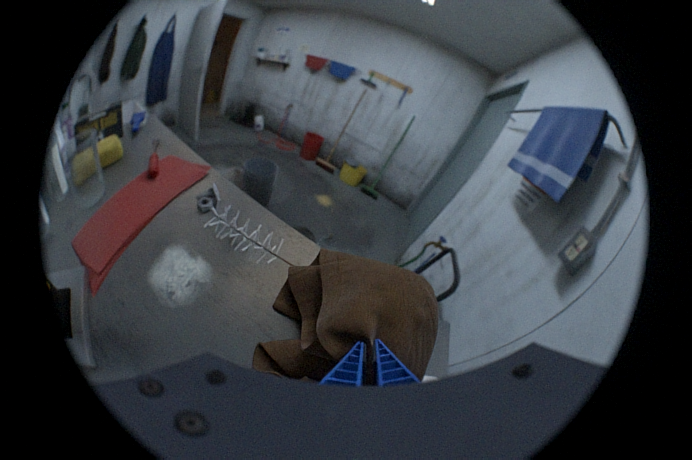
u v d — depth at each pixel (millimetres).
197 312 159
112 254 113
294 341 168
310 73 2167
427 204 2042
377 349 94
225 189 328
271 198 1686
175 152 330
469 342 412
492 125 1164
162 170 269
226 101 2608
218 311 175
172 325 127
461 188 1181
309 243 326
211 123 2360
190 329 139
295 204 1772
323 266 196
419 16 1018
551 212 331
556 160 266
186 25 810
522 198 507
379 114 2173
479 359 327
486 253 603
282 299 219
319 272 207
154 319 116
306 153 2520
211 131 2165
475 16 554
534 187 448
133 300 108
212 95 3060
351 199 2281
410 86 1829
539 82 440
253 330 180
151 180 237
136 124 265
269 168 1528
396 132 2212
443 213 1287
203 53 1105
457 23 804
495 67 1098
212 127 2267
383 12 1231
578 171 177
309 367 144
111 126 179
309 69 2136
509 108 910
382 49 1675
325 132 2587
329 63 2004
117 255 121
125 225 153
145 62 707
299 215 1681
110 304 76
